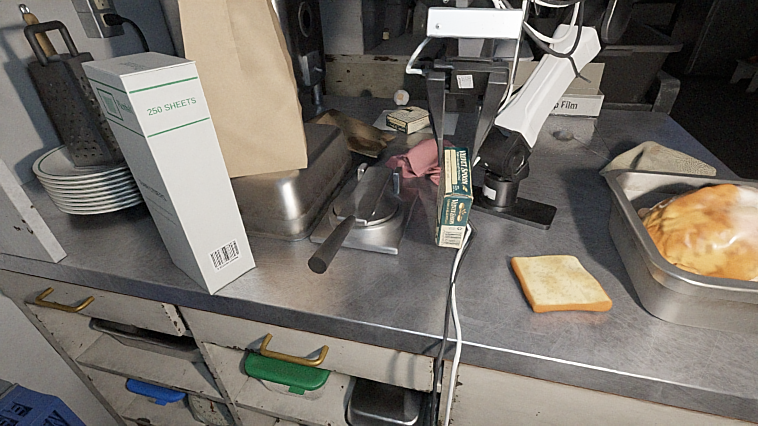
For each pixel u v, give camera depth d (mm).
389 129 1027
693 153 855
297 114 569
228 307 528
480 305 490
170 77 385
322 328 499
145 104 375
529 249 583
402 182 716
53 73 595
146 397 1129
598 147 895
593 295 477
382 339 479
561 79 585
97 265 577
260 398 836
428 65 1997
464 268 551
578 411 546
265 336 608
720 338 438
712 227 439
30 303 821
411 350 477
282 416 811
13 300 818
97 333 985
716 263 437
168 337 981
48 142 857
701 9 4114
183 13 470
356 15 1948
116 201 681
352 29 1992
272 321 519
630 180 586
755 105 3487
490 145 597
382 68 2079
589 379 424
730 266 433
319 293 516
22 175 815
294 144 593
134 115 376
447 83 434
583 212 665
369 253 585
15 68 780
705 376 399
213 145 448
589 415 545
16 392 676
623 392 422
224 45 512
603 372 412
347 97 1294
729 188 447
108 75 370
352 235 592
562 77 584
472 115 1108
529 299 482
